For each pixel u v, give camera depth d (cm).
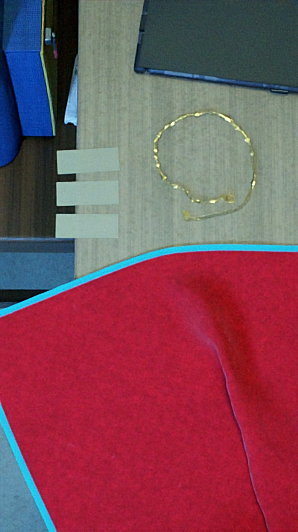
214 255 104.8
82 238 105.3
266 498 99.0
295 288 104.1
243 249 104.9
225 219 105.7
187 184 106.4
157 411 101.6
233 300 103.8
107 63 109.1
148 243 105.2
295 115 107.9
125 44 109.5
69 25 142.7
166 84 108.6
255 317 103.5
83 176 106.6
